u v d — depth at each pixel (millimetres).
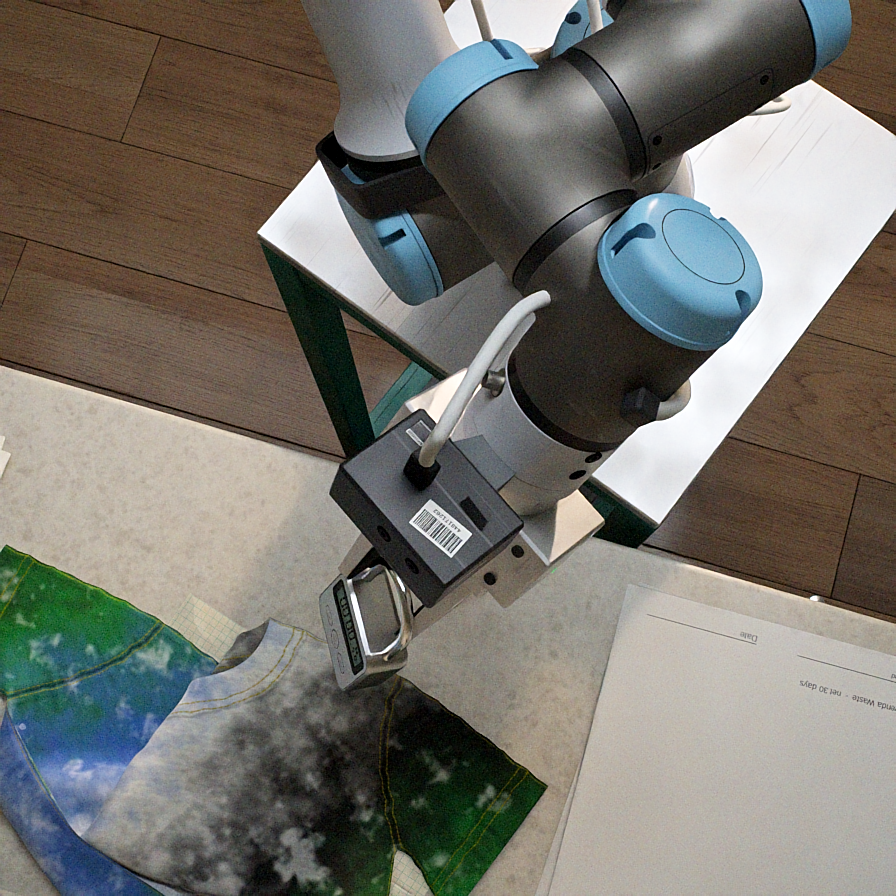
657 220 488
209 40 1945
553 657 865
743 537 1788
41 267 1871
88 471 892
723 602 873
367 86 662
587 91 522
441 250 711
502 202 519
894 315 1855
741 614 868
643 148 534
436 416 598
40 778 824
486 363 494
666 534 1789
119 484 890
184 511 886
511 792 845
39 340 1849
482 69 527
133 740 852
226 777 835
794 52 539
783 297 894
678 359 498
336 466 893
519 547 585
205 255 1875
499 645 867
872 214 907
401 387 1622
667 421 876
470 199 531
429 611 664
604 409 522
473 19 938
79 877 814
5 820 844
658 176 783
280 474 891
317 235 904
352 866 831
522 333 889
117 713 856
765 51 533
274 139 1912
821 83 1929
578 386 518
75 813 824
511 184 516
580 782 845
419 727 854
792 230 904
